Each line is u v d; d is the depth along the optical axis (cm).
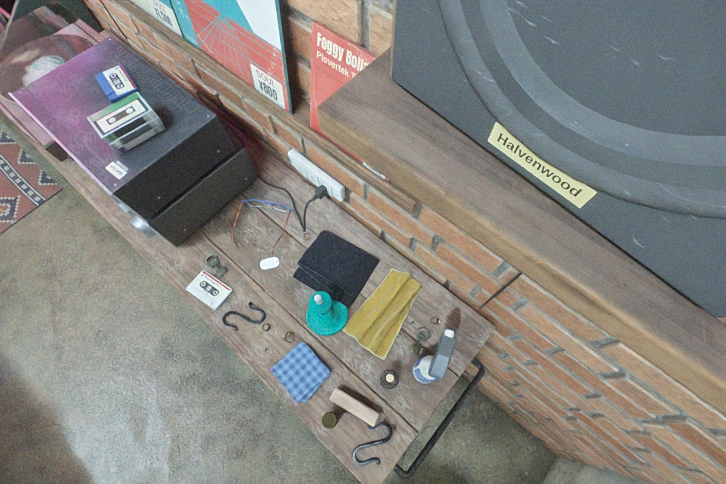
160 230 82.8
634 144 11.2
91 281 169.5
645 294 14.7
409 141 18.1
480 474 135.8
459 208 16.7
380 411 75.9
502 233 16.0
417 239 81.0
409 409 76.0
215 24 60.8
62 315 163.1
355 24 44.2
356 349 81.1
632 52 9.7
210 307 85.6
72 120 74.9
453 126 18.4
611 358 61.8
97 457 139.9
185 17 66.1
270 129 90.3
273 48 54.4
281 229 93.8
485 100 14.2
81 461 139.4
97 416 145.8
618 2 9.2
